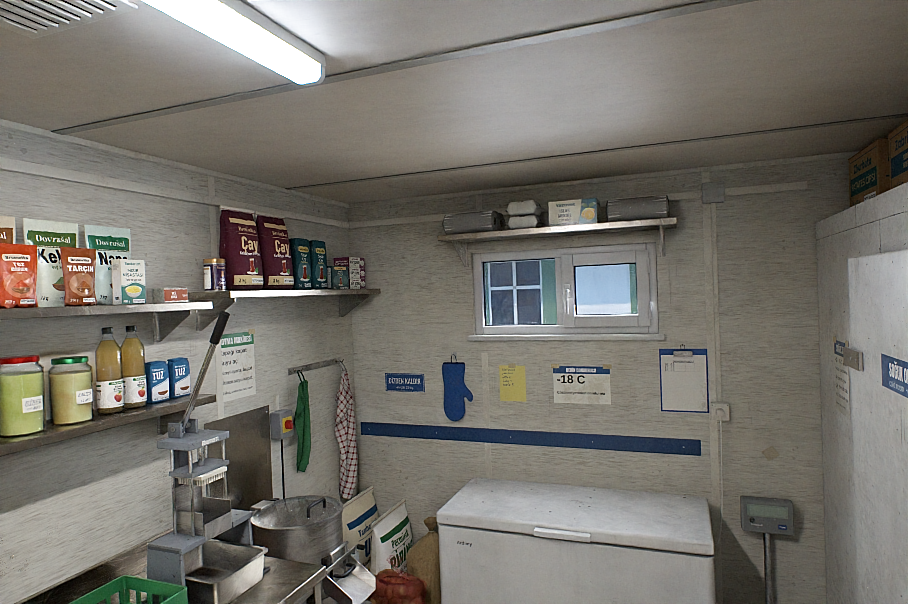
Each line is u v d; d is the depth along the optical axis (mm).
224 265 2413
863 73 1623
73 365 1942
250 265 2533
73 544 1924
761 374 2790
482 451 3315
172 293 2086
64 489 1902
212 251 2537
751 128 2161
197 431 2026
